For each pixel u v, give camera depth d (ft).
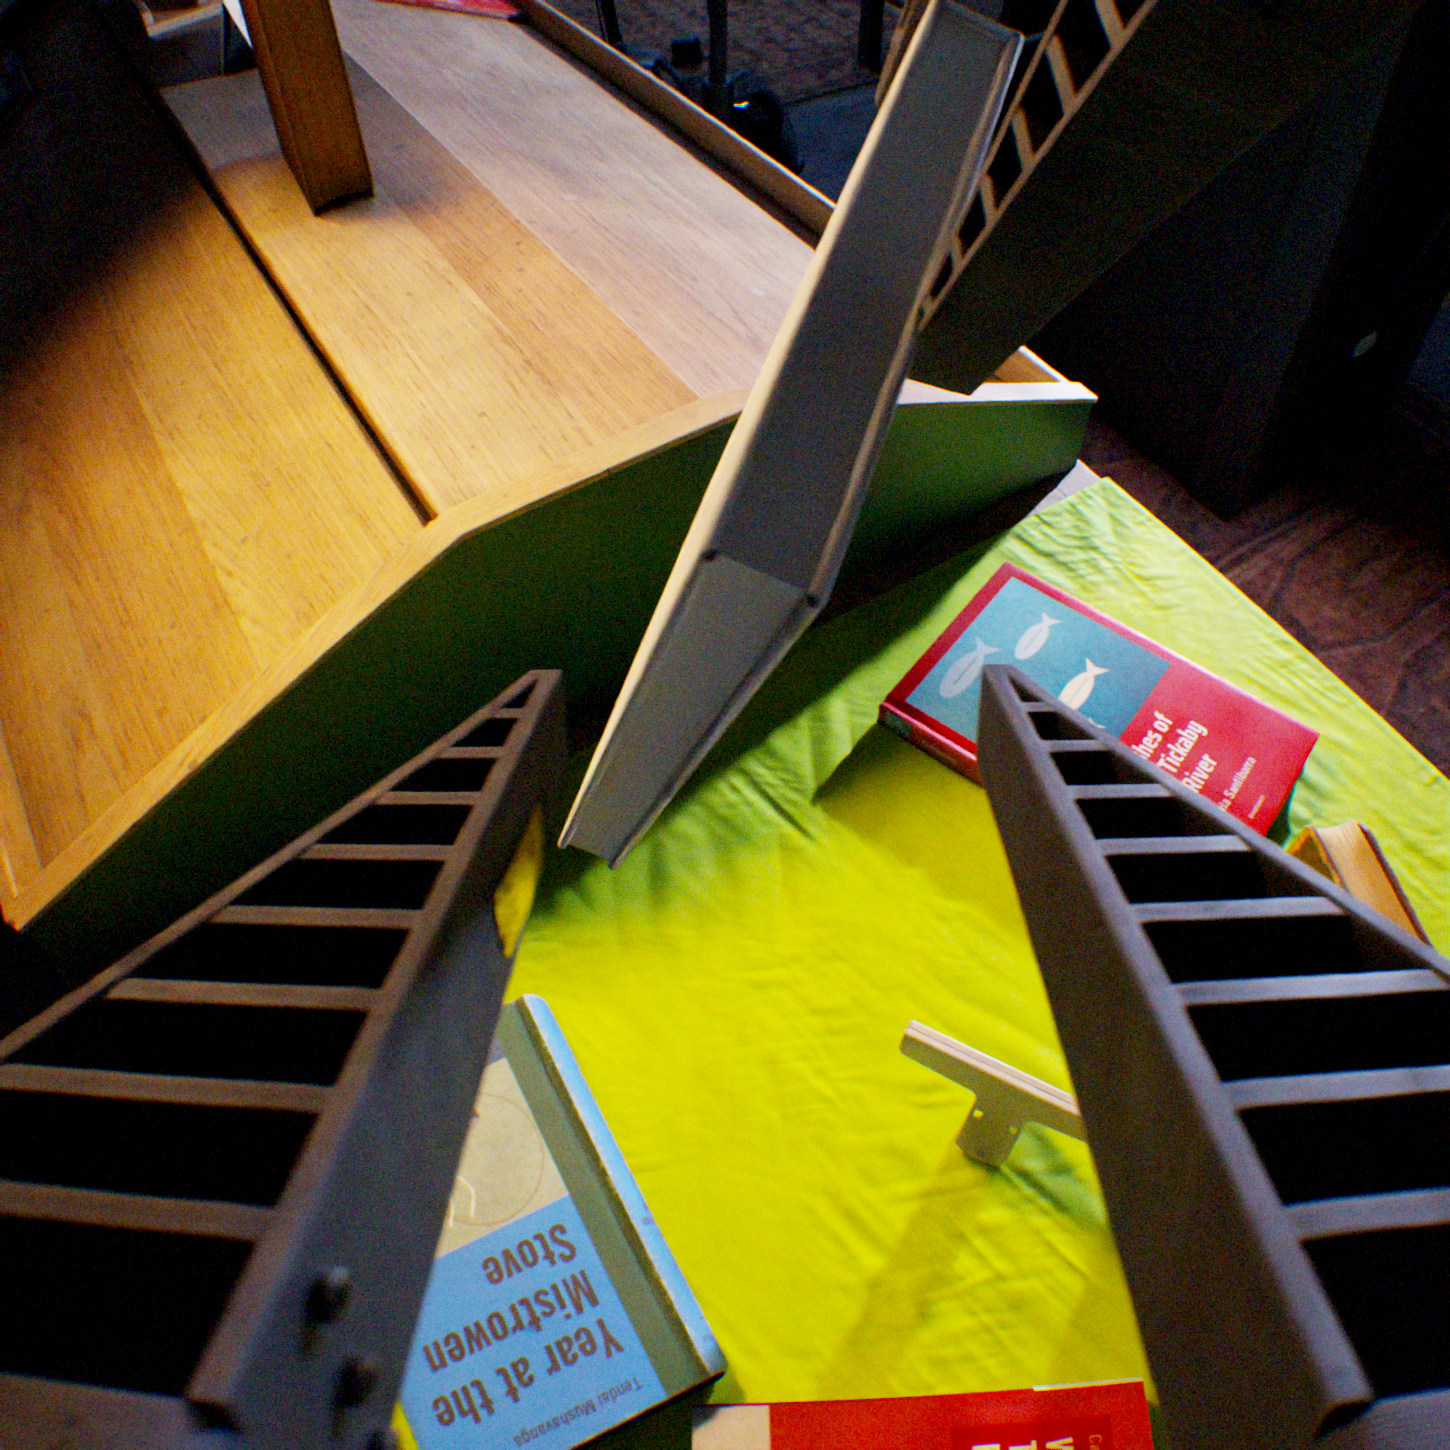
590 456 2.064
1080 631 2.537
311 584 2.204
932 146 0.655
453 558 1.996
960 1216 1.887
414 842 0.387
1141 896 0.343
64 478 2.678
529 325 2.412
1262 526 6.499
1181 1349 0.232
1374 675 5.845
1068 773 0.410
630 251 2.838
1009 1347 1.756
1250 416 5.975
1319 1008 0.267
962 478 2.699
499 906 0.371
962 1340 1.767
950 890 2.255
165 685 2.259
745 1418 1.657
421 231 2.652
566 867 2.307
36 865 2.192
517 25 4.358
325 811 2.262
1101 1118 0.304
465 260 2.570
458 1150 0.317
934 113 0.665
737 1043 2.085
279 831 2.225
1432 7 4.195
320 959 0.317
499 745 0.456
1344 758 2.403
